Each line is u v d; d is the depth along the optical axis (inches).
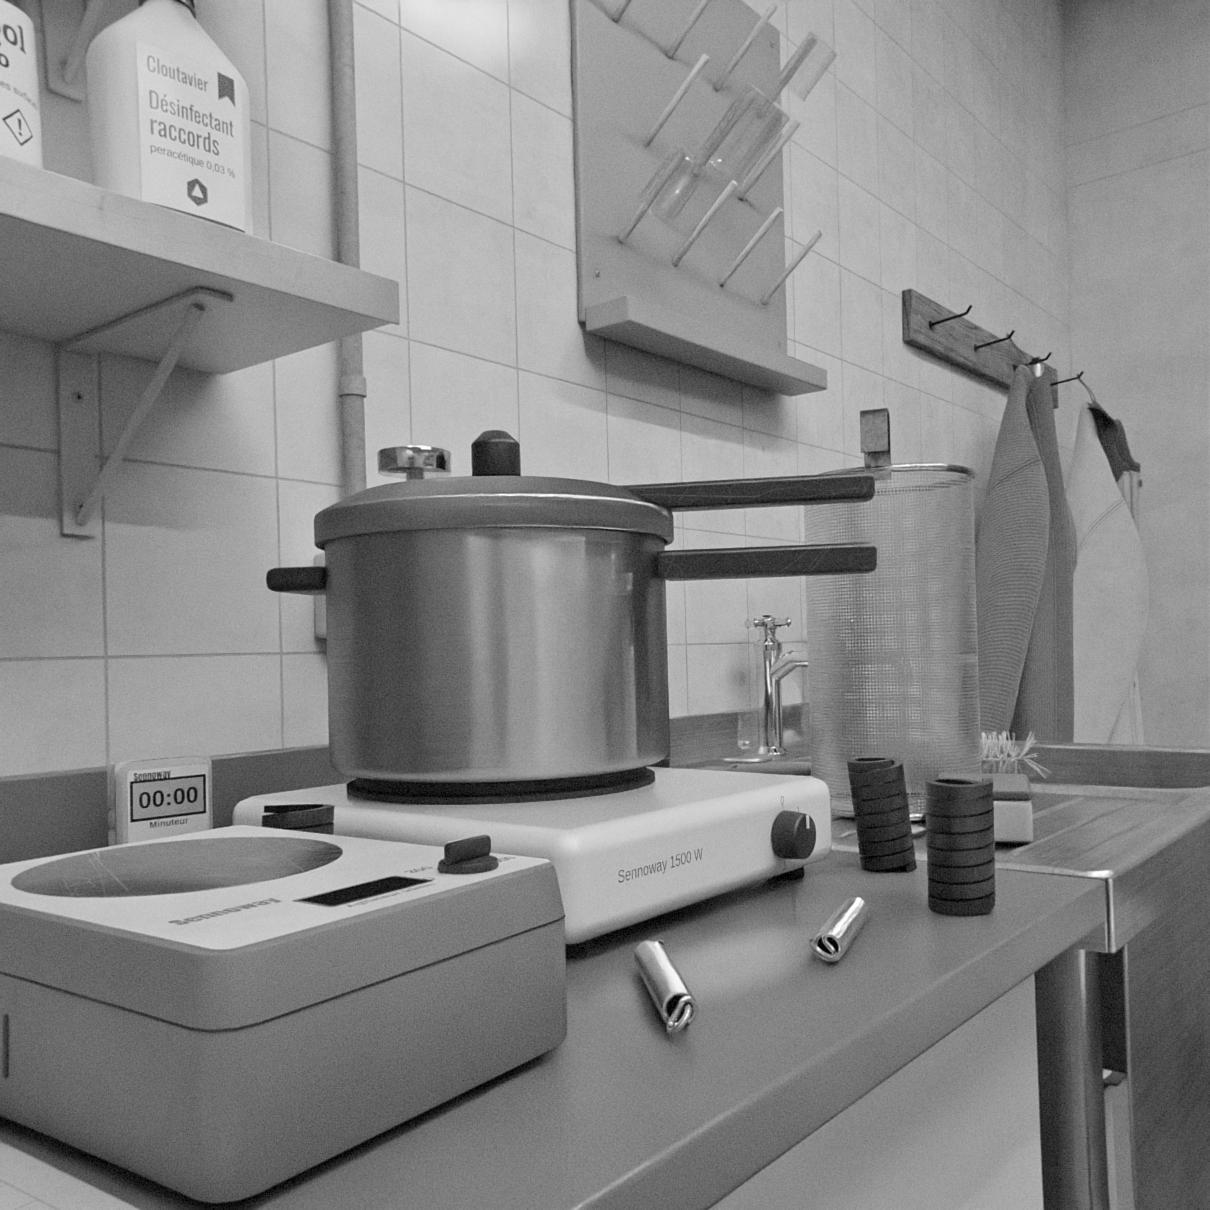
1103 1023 43.69
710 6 58.20
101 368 32.87
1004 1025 25.34
